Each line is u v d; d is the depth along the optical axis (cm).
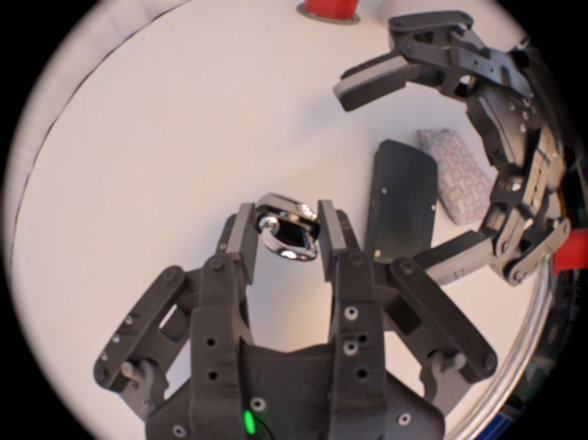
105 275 14.2
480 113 5.4
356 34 21.8
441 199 18.4
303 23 21.3
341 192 17.4
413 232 15.0
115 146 16.2
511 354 15.6
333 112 18.6
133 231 15.3
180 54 18.8
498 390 12.3
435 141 16.7
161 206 15.9
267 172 17.1
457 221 16.6
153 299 5.3
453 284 17.2
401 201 15.3
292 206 9.7
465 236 7.3
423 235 15.1
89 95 16.8
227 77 18.4
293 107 18.3
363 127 18.6
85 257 14.1
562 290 101.9
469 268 6.4
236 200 16.6
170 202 16.0
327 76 19.4
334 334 5.2
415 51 5.3
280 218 7.9
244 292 7.7
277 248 5.8
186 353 14.2
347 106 8.4
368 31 22.4
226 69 18.6
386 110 19.4
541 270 18.6
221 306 5.0
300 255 5.9
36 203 13.0
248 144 17.4
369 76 6.6
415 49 5.3
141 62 18.3
